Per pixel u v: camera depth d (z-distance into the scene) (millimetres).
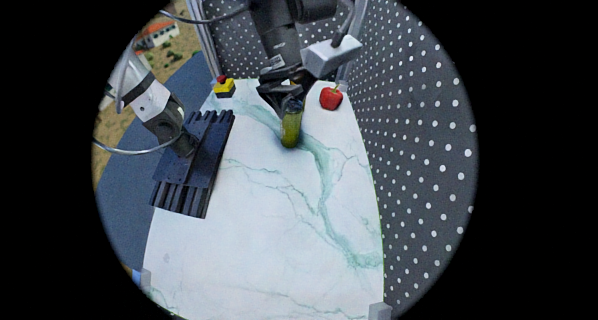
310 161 356
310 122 426
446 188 125
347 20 84
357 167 347
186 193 294
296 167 348
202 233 265
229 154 368
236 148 378
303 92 256
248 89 524
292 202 304
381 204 278
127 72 109
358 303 189
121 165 1212
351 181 327
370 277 215
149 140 1402
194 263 230
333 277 223
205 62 2516
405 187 210
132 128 1551
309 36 395
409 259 163
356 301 192
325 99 411
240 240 262
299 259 244
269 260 243
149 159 1256
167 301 174
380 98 293
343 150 373
